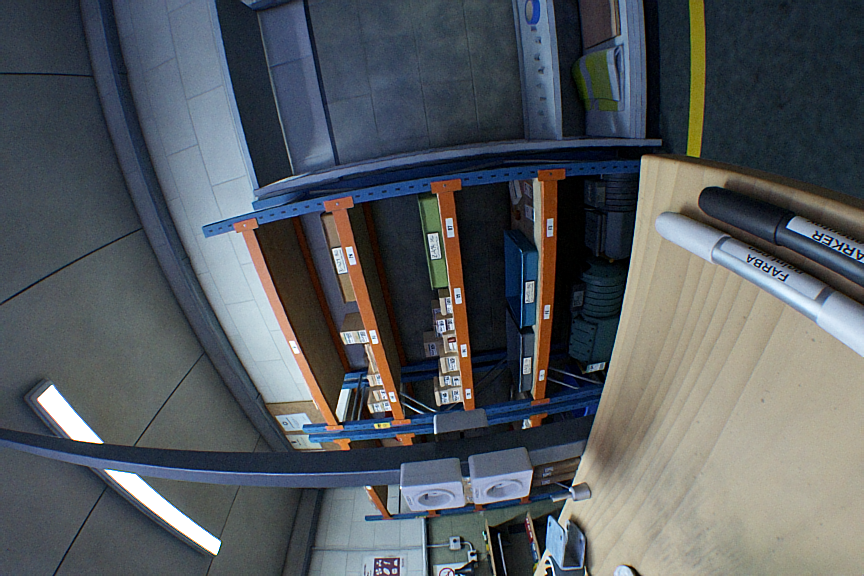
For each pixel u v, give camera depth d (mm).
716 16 605
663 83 963
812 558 68
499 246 1755
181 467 382
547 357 1510
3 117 614
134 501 1108
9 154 678
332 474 372
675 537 177
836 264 65
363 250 1467
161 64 1115
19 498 587
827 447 75
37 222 856
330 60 1232
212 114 1293
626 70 965
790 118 511
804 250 78
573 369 2100
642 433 234
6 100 607
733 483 129
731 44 602
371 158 1485
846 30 269
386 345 1702
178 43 1079
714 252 127
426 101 1360
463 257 1780
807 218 83
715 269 144
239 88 972
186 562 1319
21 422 694
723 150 786
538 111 1149
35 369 807
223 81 1218
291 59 1210
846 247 61
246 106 1029
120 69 1041
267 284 1242
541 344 1466
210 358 2077
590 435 347
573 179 1570
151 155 1347
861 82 290
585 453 364
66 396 937
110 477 999
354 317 1532
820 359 82
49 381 820
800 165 524
